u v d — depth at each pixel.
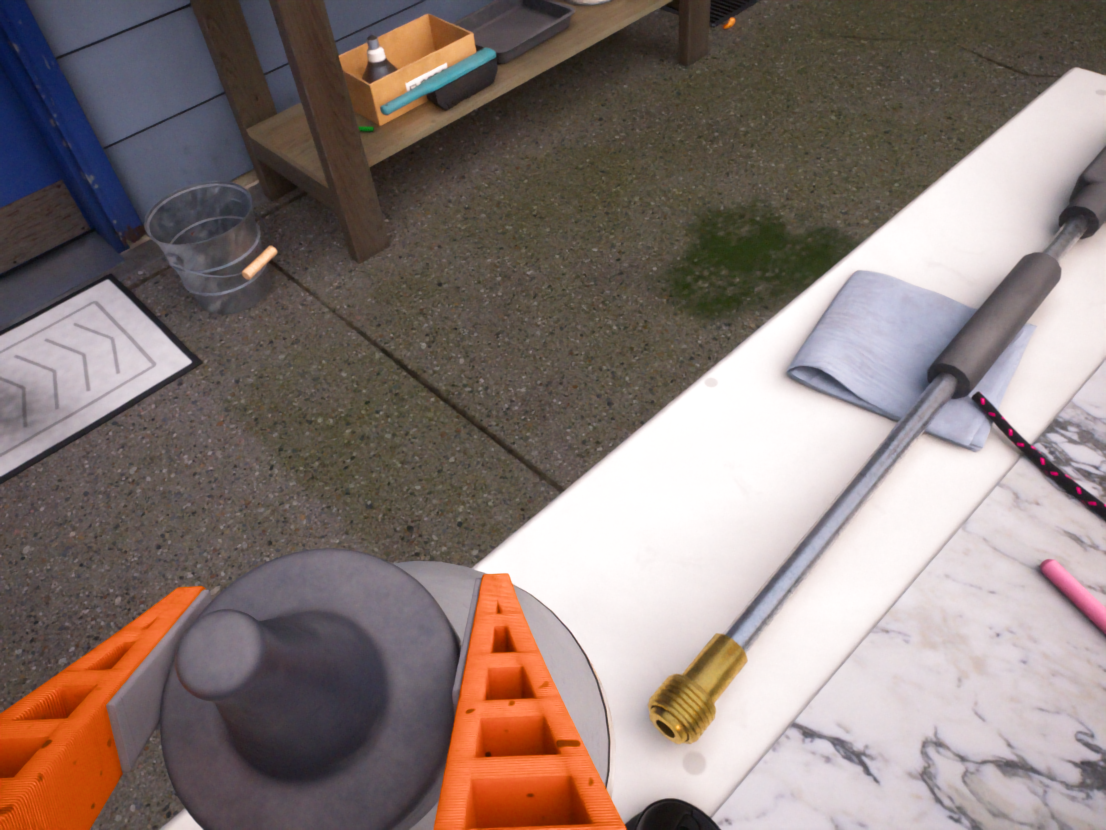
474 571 0.200
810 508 0.605
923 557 0.574
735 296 1.848
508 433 1.647
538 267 1.961
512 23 2.308
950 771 0.483
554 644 0.189
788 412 0.663
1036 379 0.666
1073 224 0.737
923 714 0.505
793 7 2.682
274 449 1.665
